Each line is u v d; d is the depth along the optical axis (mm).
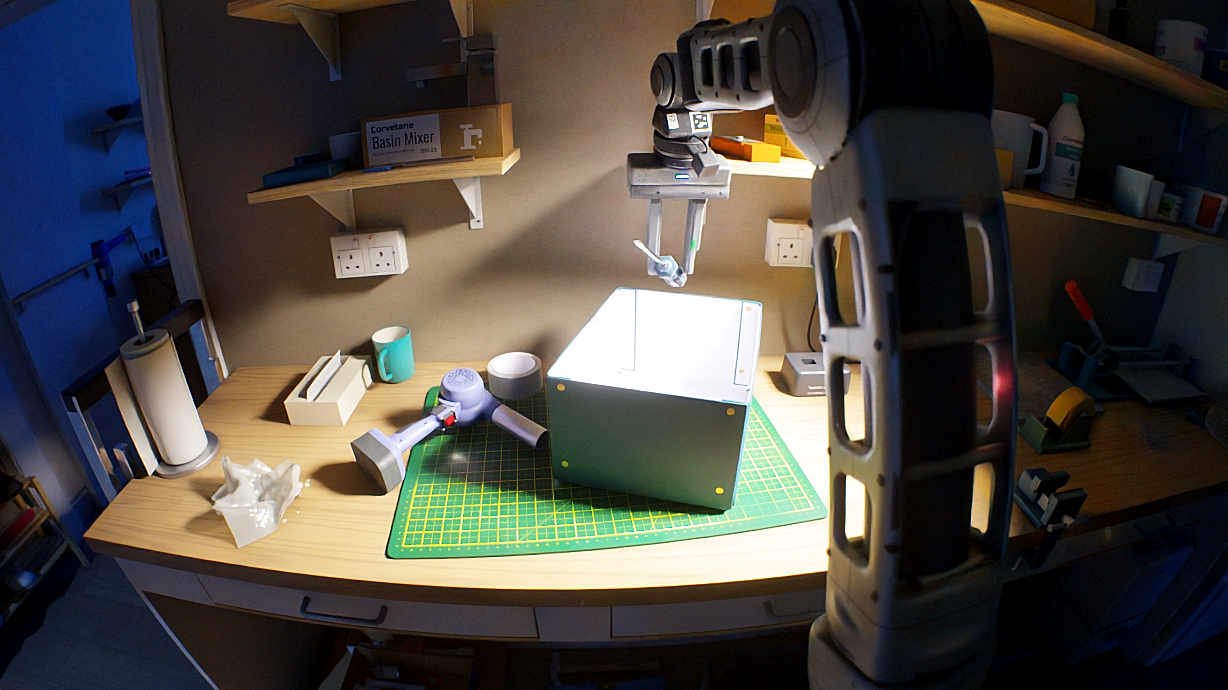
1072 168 807
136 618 1329
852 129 215
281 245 1012
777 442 869
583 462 757
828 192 250
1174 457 729
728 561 655
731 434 667
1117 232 1004
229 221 978
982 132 204
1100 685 1045
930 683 228
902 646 228
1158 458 734
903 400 218
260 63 830
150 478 759
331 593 636
